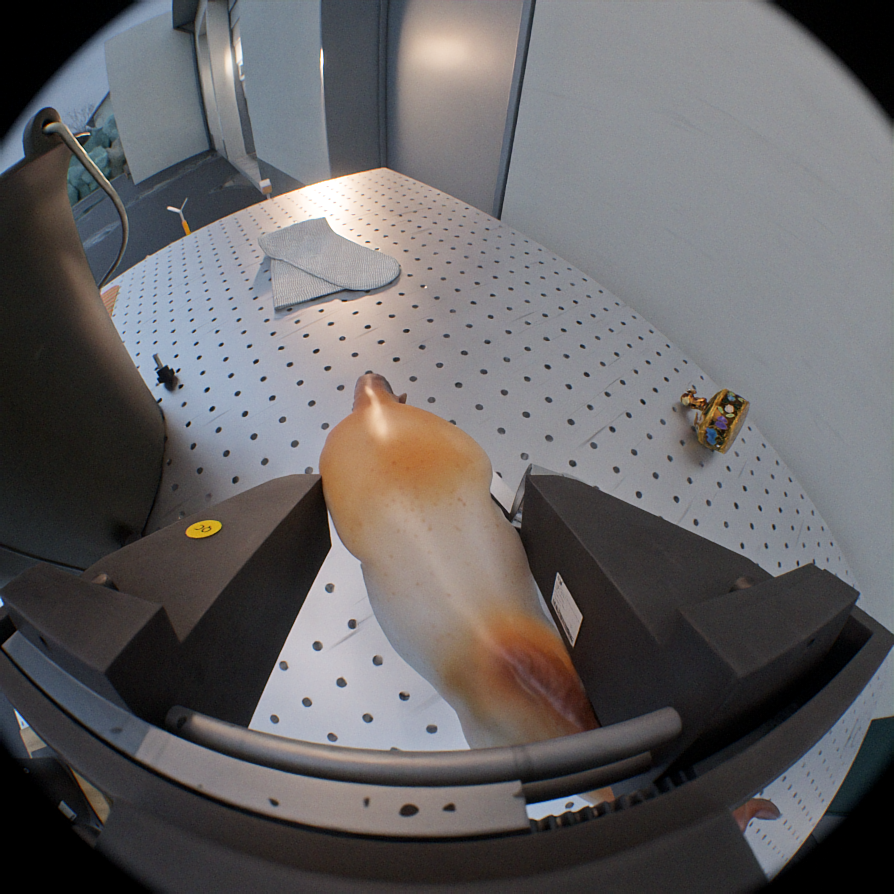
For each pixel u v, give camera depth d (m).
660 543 0.059
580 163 0.399
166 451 0.214
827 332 0.234
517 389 0.266
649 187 0.342
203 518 0.064
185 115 3.489
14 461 0.064
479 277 0.342
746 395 0.385
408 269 0.342
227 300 0.308
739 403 0.220
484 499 0.089
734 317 0.349
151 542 0.050
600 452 0.242
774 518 0.221
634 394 0.275
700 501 0.226
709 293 0.364
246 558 0.051
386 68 0.764
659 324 0.463
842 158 0.095
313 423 0.237
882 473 0.204
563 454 0.239
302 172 1.303
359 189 0.479
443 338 0.289
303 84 0.802
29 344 0.065
